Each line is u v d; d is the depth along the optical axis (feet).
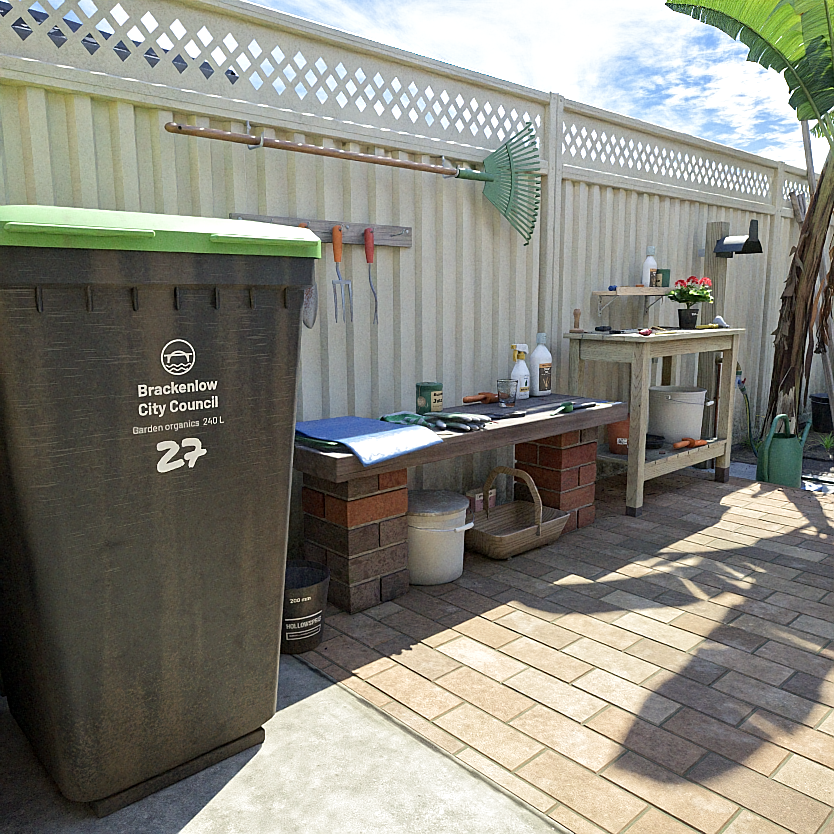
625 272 11.833
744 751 4.794
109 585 3.930
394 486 7.018
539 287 10.405
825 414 16.728
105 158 6.214
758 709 5.293
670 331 10.585
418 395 8.257
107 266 3.565
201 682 4.452
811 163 16.011
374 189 8.126
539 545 8.566
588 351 10.099
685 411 11.013
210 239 3.863
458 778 4.535
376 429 6.997
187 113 6.568
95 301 3.596
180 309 3.902
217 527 4.318
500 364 9.933
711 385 13.196
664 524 9.535
